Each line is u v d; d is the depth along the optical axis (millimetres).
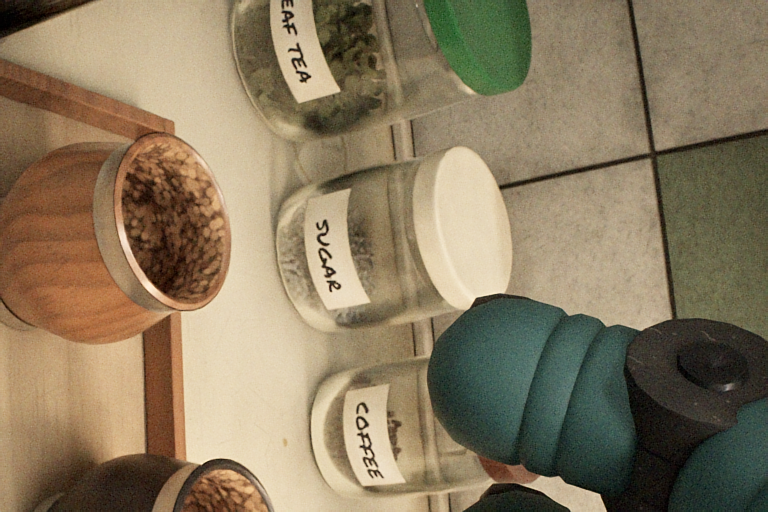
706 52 698
